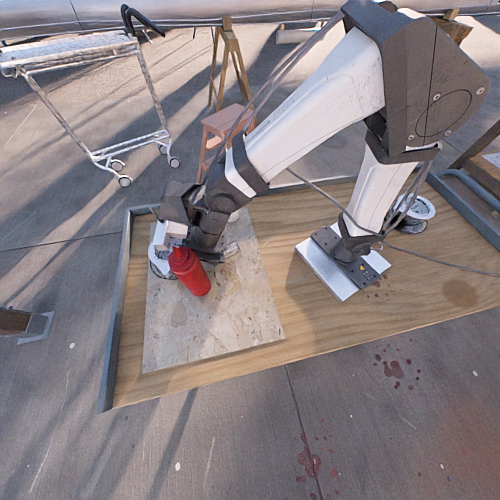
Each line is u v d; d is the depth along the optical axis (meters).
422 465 0.865
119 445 0.897
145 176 1.906
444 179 1.901
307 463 0.869
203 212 0.320
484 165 1.676
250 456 0.881
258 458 0.877
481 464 0.866
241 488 0.828
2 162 2.020
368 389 1.014
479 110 2.677
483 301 0.468
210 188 0.259
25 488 0.823
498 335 1.152
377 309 0.458
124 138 2.263
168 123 2.446
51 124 2.429
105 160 2.041
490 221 1.620
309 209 0.625
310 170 1.964
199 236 0.380
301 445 0.900
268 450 0.891
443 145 2.214
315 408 0.972
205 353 0.407
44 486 0.827
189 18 1.734
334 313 0.453
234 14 1.769
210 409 0.969
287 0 1.763
